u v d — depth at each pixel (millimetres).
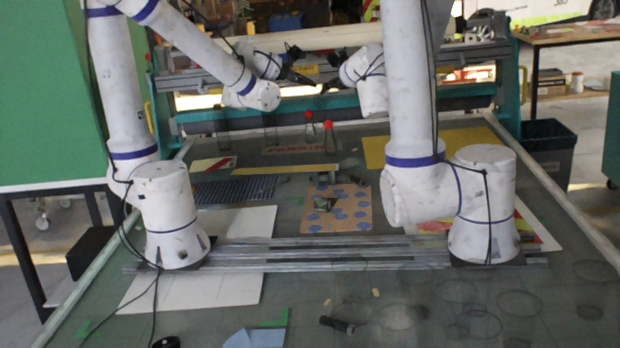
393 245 1670
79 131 2359
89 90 2295
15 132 2367
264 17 11915
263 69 1892
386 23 1284
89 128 2352
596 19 8832
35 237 4040
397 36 1273
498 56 2505
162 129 2671
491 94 2589
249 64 1866
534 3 7925
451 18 2533
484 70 6934
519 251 1489
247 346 1281
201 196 2145
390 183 1378
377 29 2556
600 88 4954
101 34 1532
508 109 2629
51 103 2312
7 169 2438
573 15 8413
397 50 1284
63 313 1501
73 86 2280
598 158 4278
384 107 1712
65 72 2258
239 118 2660
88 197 3377
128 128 1637
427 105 1323
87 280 1651
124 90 1600
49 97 2302
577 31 4808
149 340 1368
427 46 1258
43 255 3759
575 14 8428
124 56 1577
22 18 2175
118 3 1429
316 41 2584
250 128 2692
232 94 1856
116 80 1582
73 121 2341
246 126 2676
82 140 2375
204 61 1629
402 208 1360
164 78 2606
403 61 1286
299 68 2562
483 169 1363
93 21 1520
